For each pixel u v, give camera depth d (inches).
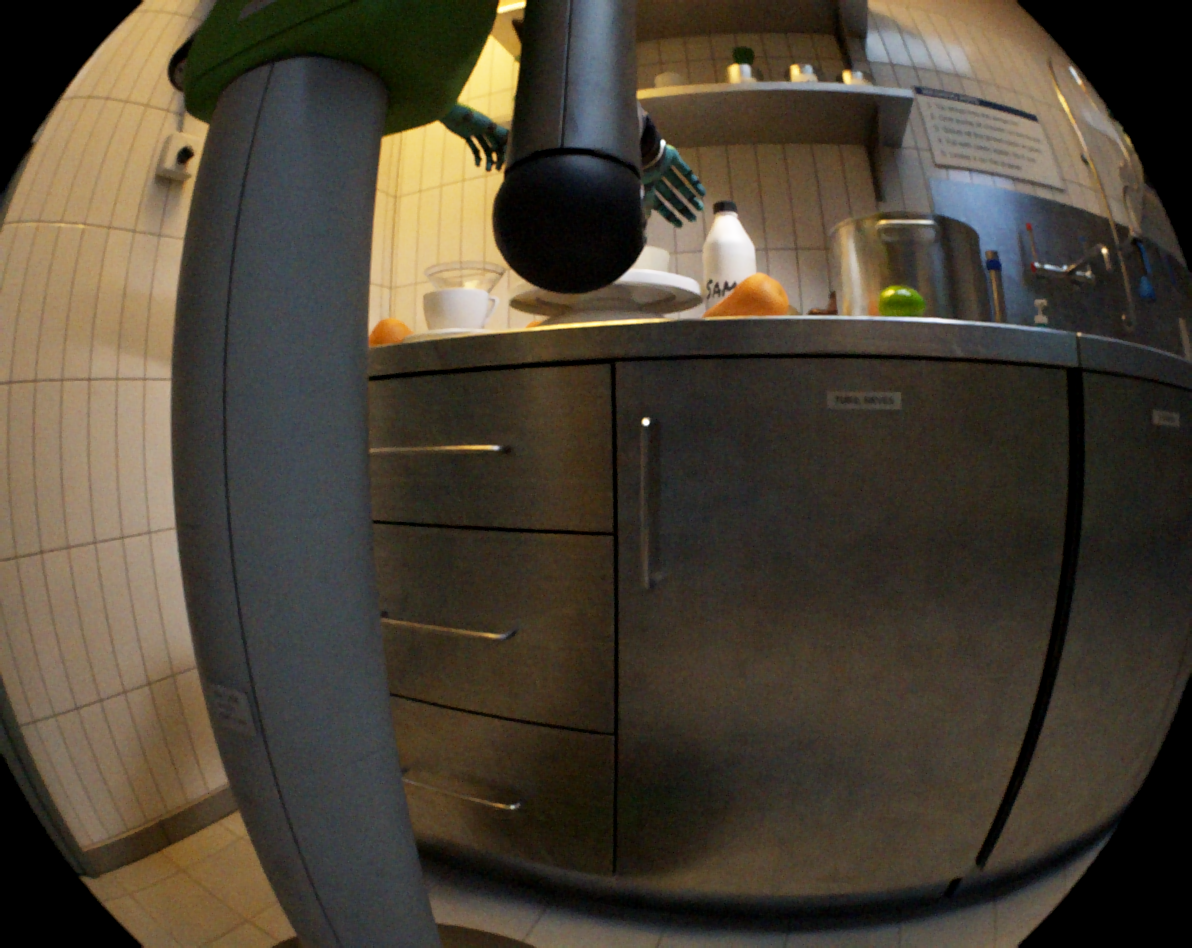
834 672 25.34
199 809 34.95
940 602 23.51
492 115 57.40
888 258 26.67
